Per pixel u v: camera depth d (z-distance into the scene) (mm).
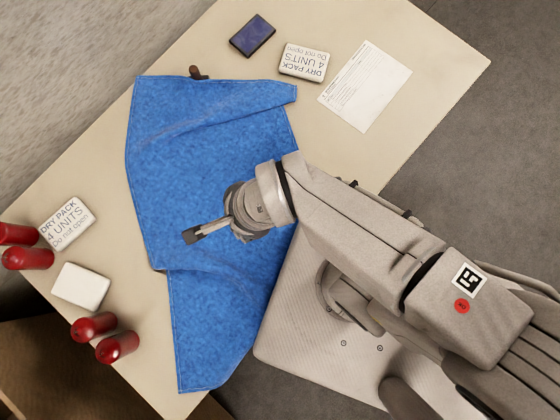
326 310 571
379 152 774
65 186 773
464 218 1549
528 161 1587
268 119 786
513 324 185
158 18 804
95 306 713
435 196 1567
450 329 188
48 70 676
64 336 1000
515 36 1688
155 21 803
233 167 769
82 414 811
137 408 974
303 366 561
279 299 585
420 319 197
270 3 838
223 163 771
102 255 747
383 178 764
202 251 726
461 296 191
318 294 573
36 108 713
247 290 709
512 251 1523
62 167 780
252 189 329
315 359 560
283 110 789
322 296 572
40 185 774
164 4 790
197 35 828
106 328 677
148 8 762
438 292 192
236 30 828
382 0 835
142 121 790
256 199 327
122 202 765
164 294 731
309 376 564
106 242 751
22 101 678
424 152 1601
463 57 807
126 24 746
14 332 868
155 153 774
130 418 920
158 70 815
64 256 748
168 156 776
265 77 807
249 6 838
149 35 817
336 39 820
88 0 644
